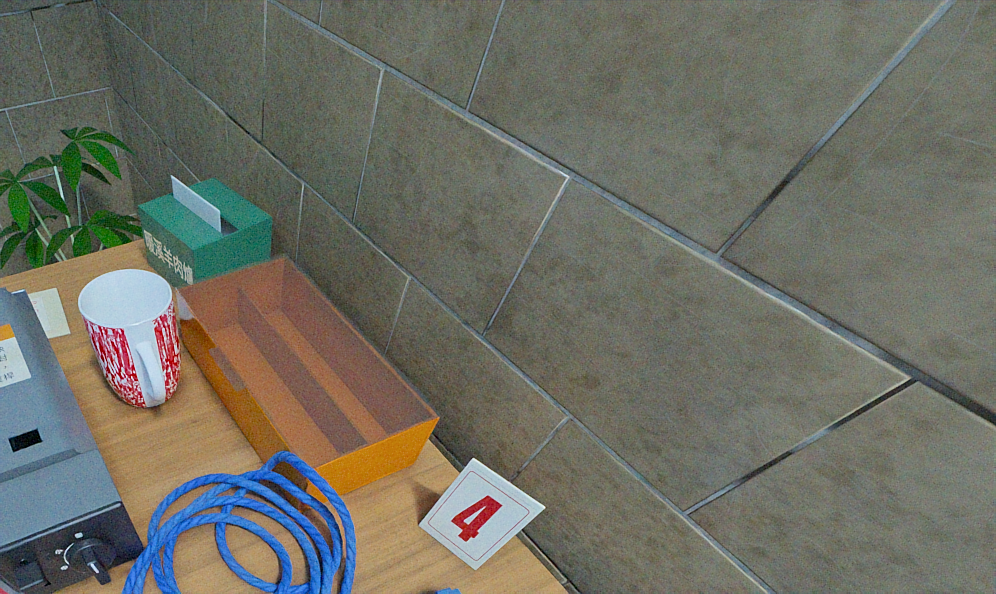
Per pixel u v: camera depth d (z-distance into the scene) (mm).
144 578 340
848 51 159
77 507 276
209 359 413
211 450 406
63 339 478
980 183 148
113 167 706
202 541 362
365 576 346
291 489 338
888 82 155
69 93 810
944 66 145
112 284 382
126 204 992
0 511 275
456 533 343
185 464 399
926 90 150
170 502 373
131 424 421
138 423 422
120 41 712
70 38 756
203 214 462
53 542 277
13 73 760
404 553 355
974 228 152
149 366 354
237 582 345
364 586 342
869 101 160
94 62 792
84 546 286
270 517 372
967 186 150
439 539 357
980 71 141
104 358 377
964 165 149
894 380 179
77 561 293
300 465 311
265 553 357
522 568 347
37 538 268
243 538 363
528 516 297
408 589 341
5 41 728
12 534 268
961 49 142
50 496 280
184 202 477
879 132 160
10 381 317
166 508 374
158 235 480
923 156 155
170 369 397
